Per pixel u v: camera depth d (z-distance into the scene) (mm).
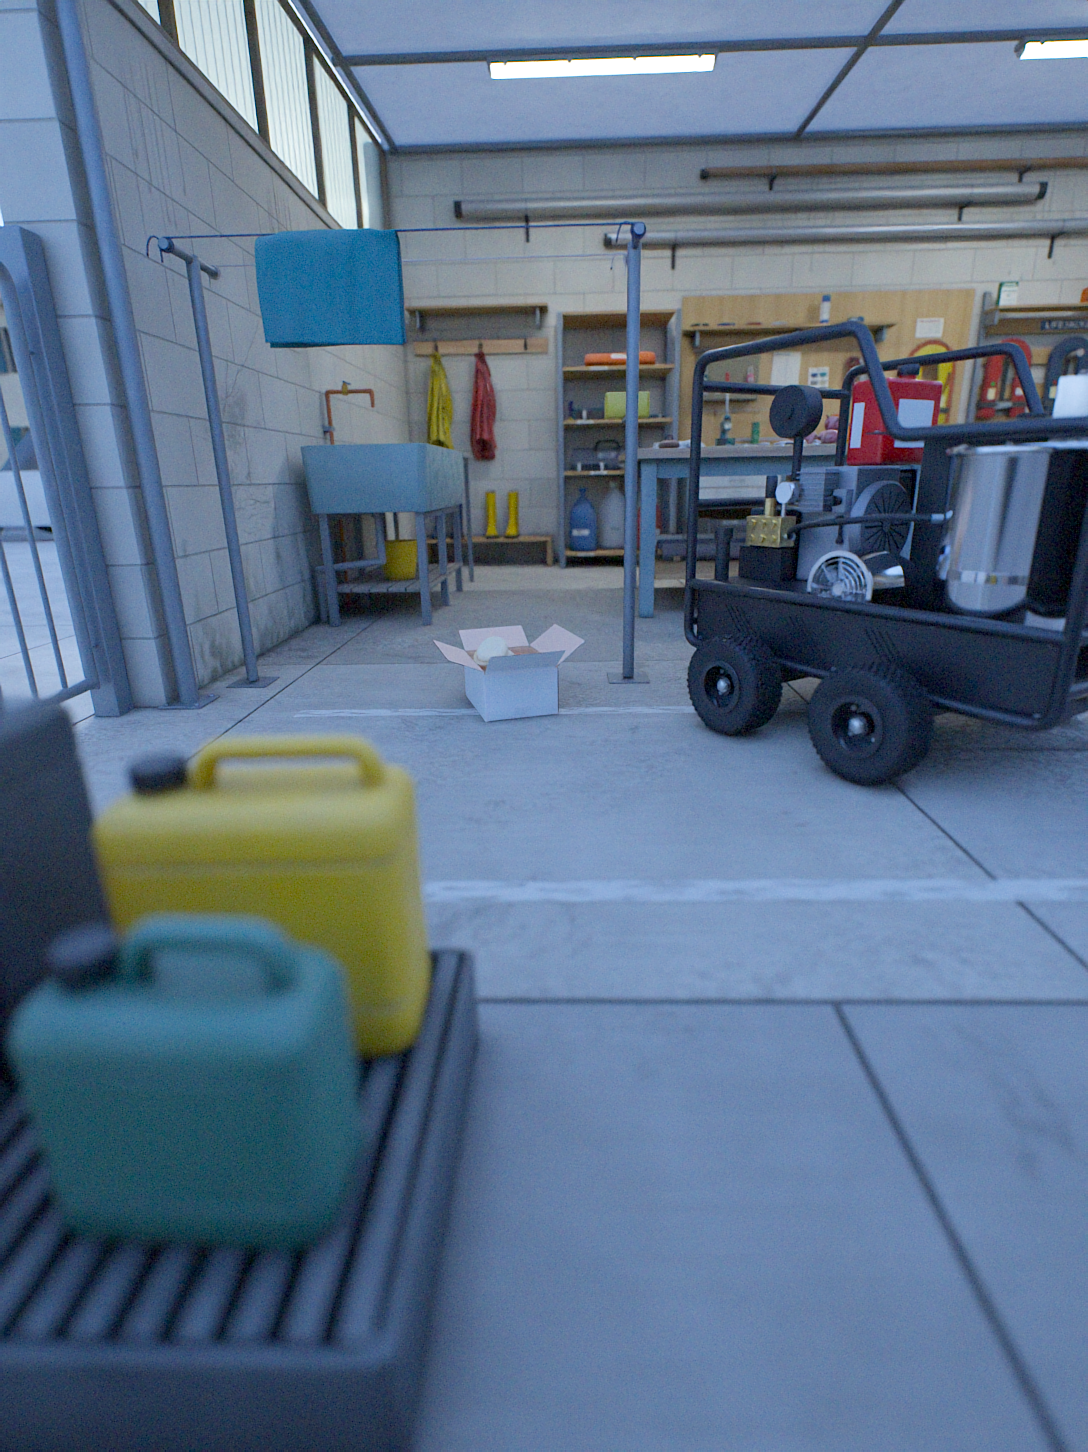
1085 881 1276
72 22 1861
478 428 5864
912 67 4399
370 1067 891
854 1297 641
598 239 5599
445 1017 803
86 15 2020
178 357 2479
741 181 5460
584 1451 544
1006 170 5394
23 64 1868
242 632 2591
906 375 2003
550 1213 720
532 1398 575
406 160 5478
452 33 3927
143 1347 497
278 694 2511
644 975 1060
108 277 2029
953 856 1370
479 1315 633
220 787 717
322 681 2664
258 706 2386
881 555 1807
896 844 1418
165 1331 519
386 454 3366
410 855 733
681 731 2068
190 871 670
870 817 1531
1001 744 1922
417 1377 558
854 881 1290
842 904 1225
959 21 3934
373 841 663
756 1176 754
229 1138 518
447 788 1718
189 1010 517
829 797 1629
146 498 2208
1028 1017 964
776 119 5112
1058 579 1486
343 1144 579
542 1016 984
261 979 548
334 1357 489
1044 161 5297
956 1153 775
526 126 5099
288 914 683
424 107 4775
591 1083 873
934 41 4037
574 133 5265
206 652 2650
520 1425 559
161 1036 502
